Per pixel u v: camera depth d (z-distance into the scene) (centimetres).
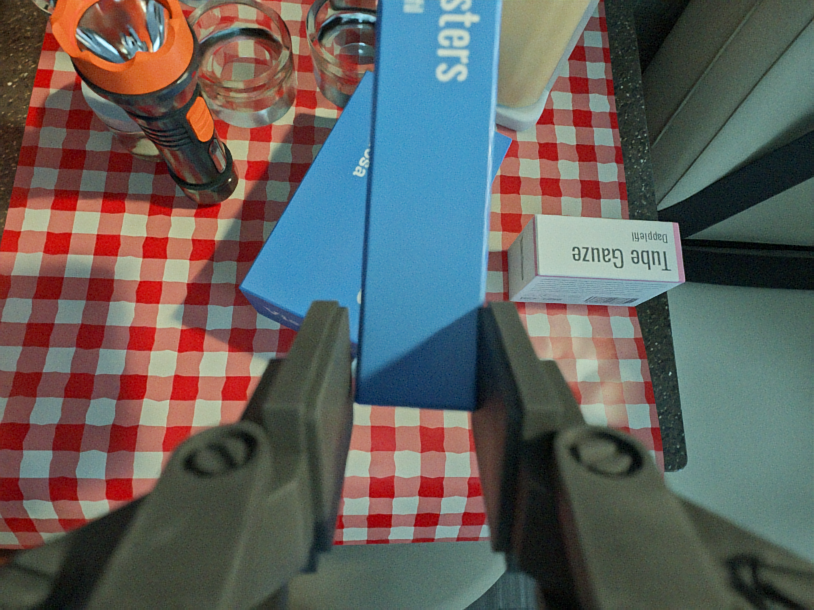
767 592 5.3
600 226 32.1
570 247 31.5
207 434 6.8
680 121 47.3
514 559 8.1
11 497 30.8
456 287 10.4
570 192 39.6
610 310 37.6
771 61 39.6
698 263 67.0
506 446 7.4
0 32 37.6
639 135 41.7
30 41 37.7
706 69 43.3
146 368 32.9
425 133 10.6
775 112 43.8
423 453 33.4
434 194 10.5
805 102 44.0
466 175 10.5
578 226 31.9
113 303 33.7
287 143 37.9
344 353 9.9
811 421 66.7
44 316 33.0
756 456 64.6
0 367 31.9
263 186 36.9
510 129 40.4
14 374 31.9
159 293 34.2
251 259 35.3
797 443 65.8
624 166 40.8
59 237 34.3
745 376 66.7
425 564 51.4
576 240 31.6
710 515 6.3
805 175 48.4
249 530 5.5
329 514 8.2
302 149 37.9
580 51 43.0
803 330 68.0
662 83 48.9
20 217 34.4
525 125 39.2
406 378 10.4
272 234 29.7
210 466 6.3
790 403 66.9
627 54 43.6
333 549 50.8
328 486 8.1
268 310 31.4
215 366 33.4
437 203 10.5
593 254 31.5
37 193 34.9
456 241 10.5
